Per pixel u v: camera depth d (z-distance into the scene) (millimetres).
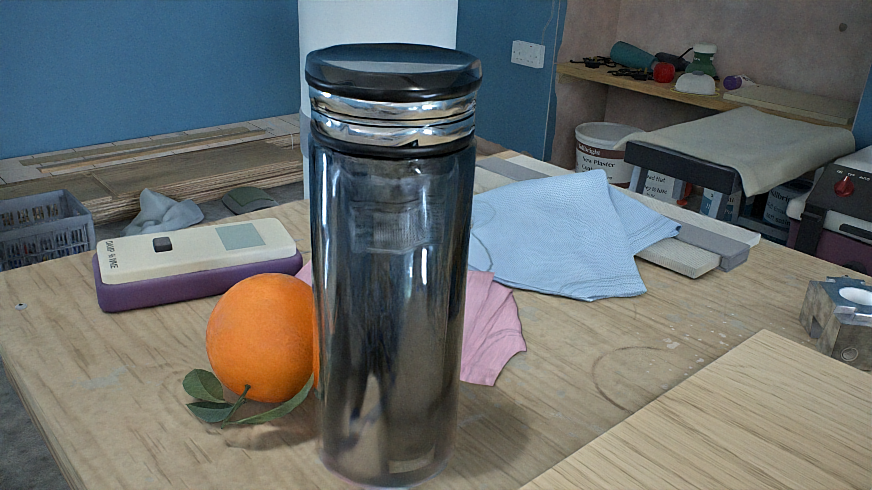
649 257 552
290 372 355
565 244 559
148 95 3063
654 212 588
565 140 3180
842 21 2482
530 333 458
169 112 3145
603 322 474
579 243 559
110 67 2928
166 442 354
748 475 327
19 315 453
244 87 3331
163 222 2391
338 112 265
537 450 359
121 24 2900
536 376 416
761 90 2565
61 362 410
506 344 437
